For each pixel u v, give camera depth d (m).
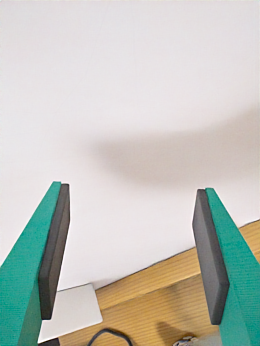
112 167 0.146
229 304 0.080
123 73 0.091
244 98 0.125
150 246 0.369
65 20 0.070
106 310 0.682
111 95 0.099
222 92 0.116
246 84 0.116
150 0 0.072
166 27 0.081
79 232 0.226
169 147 0.145
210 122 0.135
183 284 0.563
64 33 0.073
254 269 0.081
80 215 0.193
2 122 0.095
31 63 0.078
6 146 0.106
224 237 0.089
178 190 0.207
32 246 0.083
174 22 0.080
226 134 0.150
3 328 0.066
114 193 0.177
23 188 0.138
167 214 0.256
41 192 0.147
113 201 0.188
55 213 0.095
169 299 0.582
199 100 0.116
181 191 0.211
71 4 0.067
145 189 0.186
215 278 0.083
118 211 0.209
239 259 0.083
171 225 0.299
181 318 0.567
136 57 0.087
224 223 0.094
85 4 0.068
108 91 0.096
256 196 0.296
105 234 0.254
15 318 0.068
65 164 0.130
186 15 0.079
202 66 0.099
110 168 0.146
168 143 0.141
